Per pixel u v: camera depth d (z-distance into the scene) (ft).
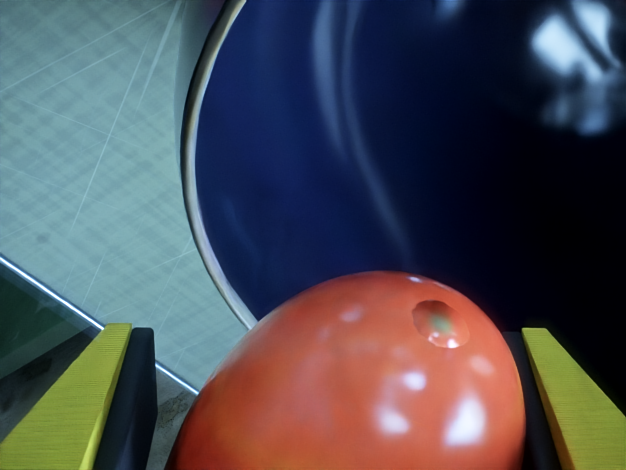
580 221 0.687
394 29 0.674
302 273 0.601
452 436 0.285
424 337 0.289
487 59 0.697
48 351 2.545
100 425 0.319
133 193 0.866
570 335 0.652
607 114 0.697
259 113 0.604
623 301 0.660
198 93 0.438
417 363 0.285
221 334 0.978
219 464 0.305
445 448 0.284
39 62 0.783
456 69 0.693
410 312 0.293
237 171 0.575
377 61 0.672
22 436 0.305
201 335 0.979
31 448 0.300
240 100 0.586
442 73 0.691
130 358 0.355
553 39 0.698
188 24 0.450
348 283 0.306
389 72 0.677
